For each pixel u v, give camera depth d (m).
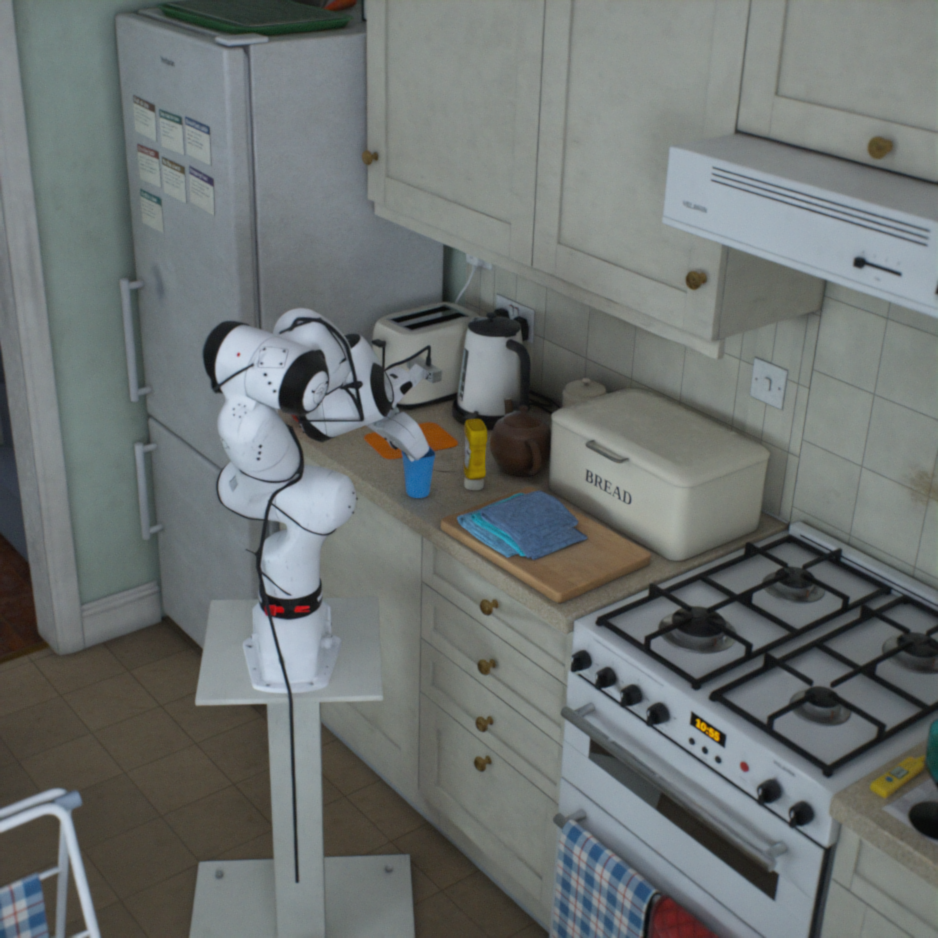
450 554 2.773
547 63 2.636
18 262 3.430
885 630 2.520
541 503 2.777
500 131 2.811
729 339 2.856
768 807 2.247
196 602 3.853
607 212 2.620
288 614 2.539
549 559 2.656
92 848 3.240
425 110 2.995
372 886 3.133
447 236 3.068
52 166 3.408
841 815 2.081
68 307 3.572
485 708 2.906
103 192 3.516
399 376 2.754
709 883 2.393
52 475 3.700
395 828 3.327
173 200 3.325
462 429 3.226
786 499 2.842
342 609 2.778
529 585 2.606
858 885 2.147
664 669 2.392
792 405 2.765
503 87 2.769
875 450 2.628
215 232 3.192
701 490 2.655
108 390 3.733
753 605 2.555
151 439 3.814
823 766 2.142
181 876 3.165
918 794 2.095
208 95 3.052
